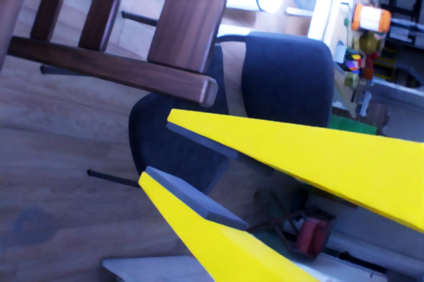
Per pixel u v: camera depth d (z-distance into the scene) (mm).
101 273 1701
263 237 3682
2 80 991
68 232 1433
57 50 443
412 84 6134
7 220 1136
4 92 1010
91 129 1405
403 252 4535
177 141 1107
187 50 392
